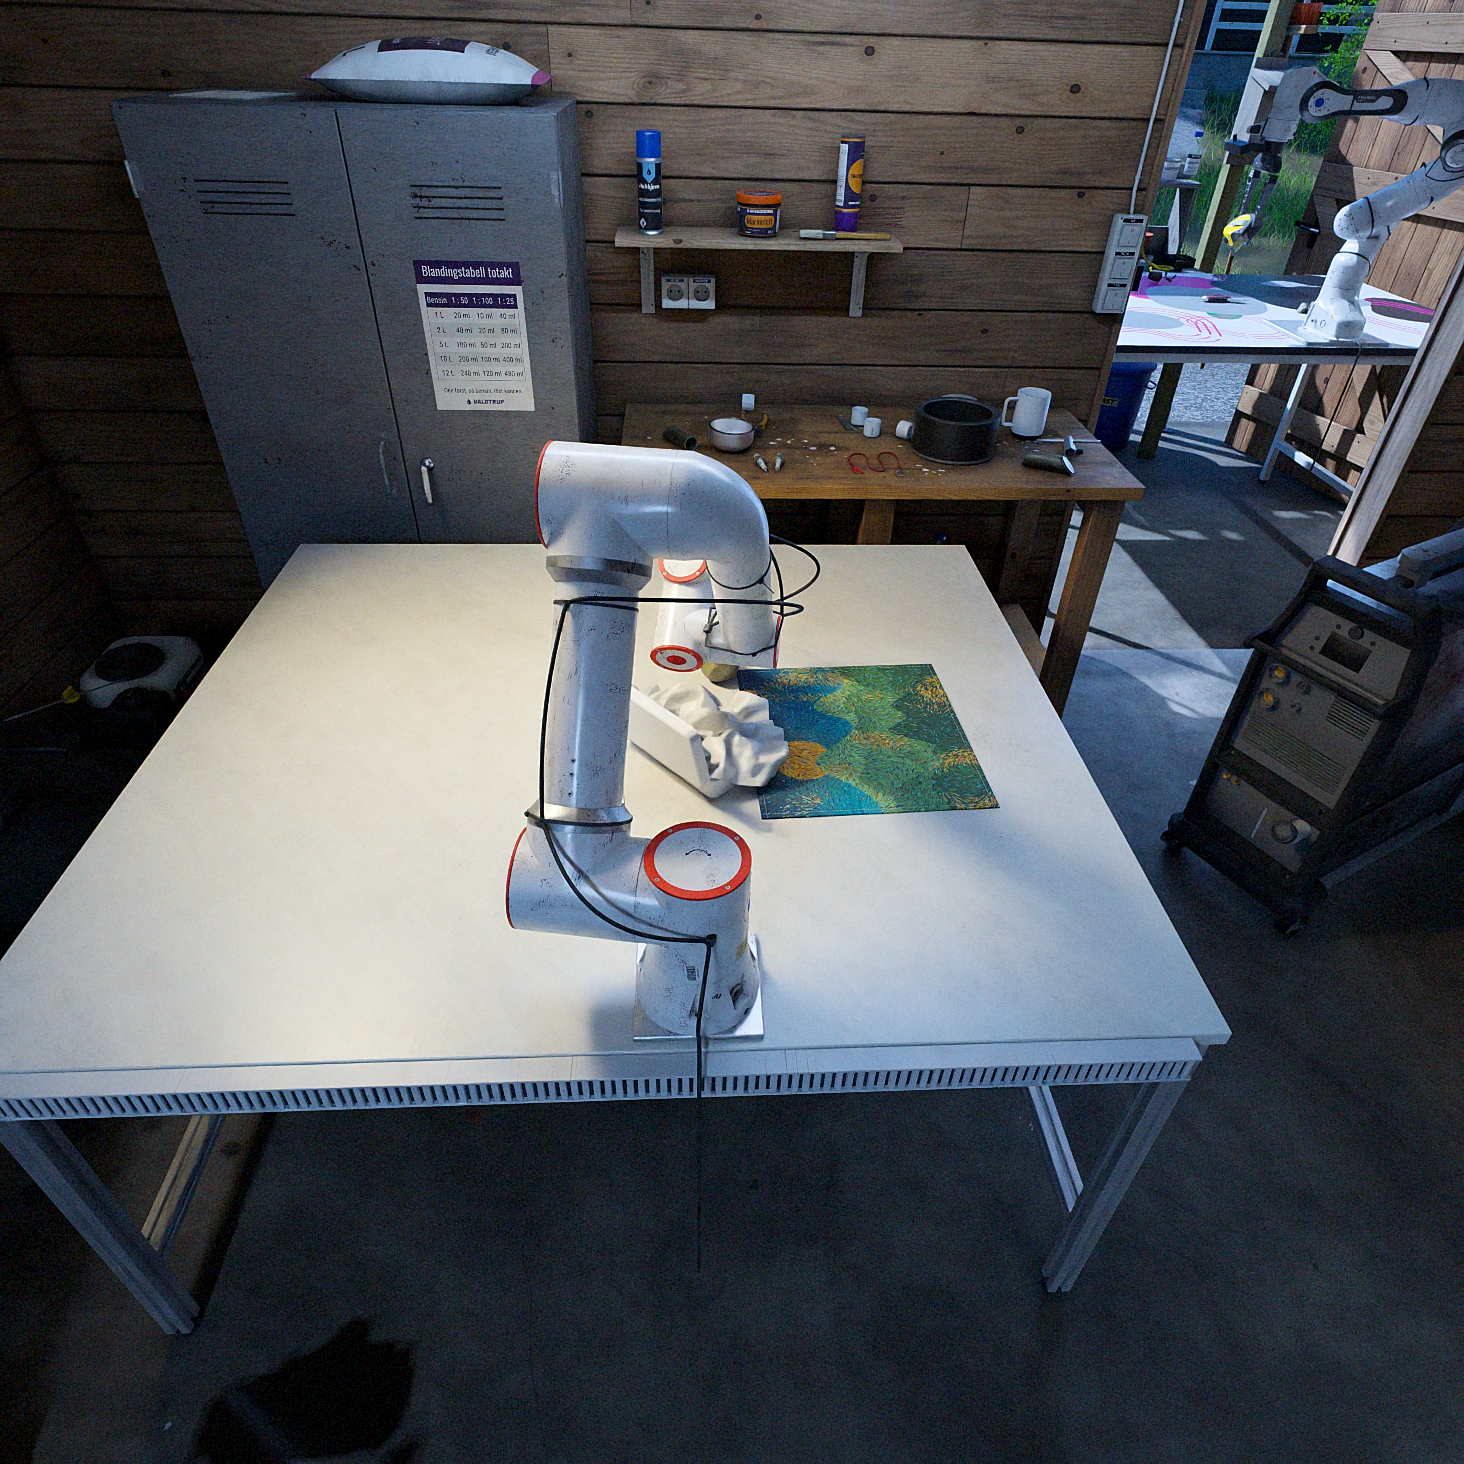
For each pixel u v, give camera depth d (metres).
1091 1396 1.453
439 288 1.882
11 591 2.348
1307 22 3.893
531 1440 1.387
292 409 2.012
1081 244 2.307
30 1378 1.432
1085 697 2.987
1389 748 1.878
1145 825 2.509
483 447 2.084
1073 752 1.521
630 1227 1.636
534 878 0.990
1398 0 3.695
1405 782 2.086
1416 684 1.791
